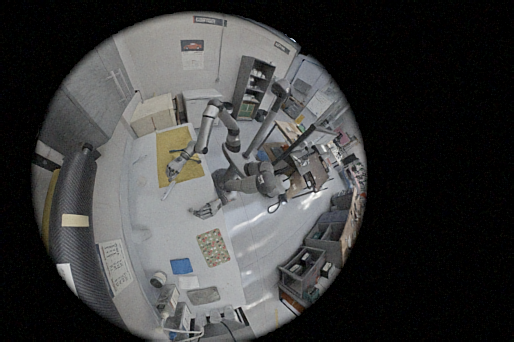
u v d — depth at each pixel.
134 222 0.560
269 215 1.380
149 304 0.248
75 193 0.095
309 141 0.576
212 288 0.374
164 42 0.472
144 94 1.262
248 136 2.028
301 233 1.152
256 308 0.611
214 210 0.503
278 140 2.060
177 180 0.669
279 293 0.670
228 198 0.561
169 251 0.499
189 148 0.544
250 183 0.366
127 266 0.329
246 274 1.004
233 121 0.598
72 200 0.085
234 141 0.777
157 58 0.701
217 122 2.002
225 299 0.334
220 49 0.690
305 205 1.374
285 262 0.974
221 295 0.354
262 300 0.684
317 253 0.638
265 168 0.394
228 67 1.056
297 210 1.356
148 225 0.559
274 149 1.594
